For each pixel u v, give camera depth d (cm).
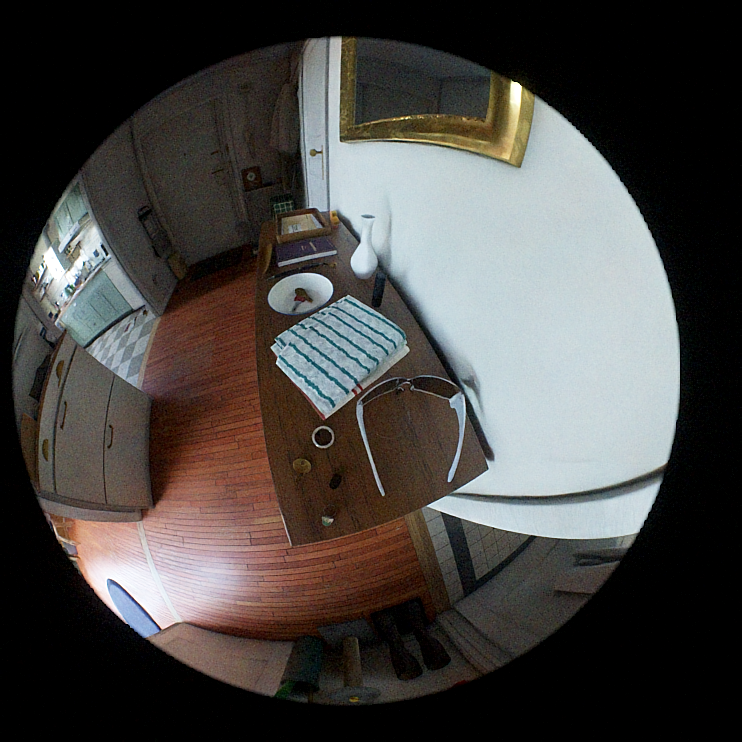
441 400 27.6
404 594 56.9
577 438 9.8
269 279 41.0
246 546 69.2
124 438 65.5
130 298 135.8
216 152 87.8
